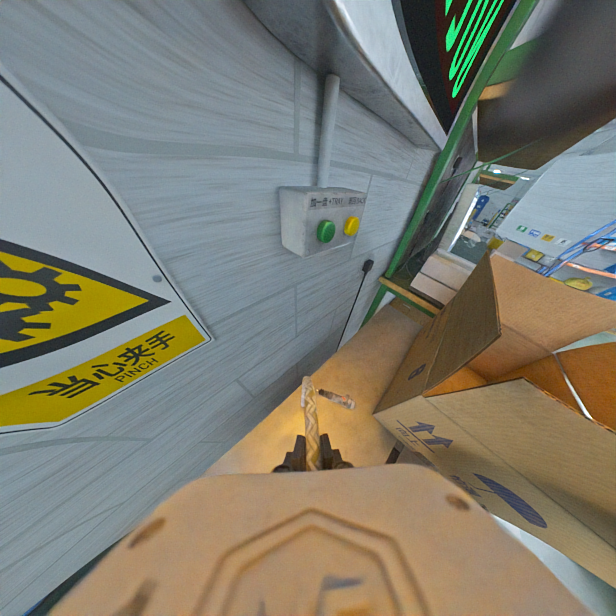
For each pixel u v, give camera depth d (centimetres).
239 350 30.4
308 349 61.4
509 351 38.9
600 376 23.5
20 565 20.7
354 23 8.5
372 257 53.2
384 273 75.9
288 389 75.7
